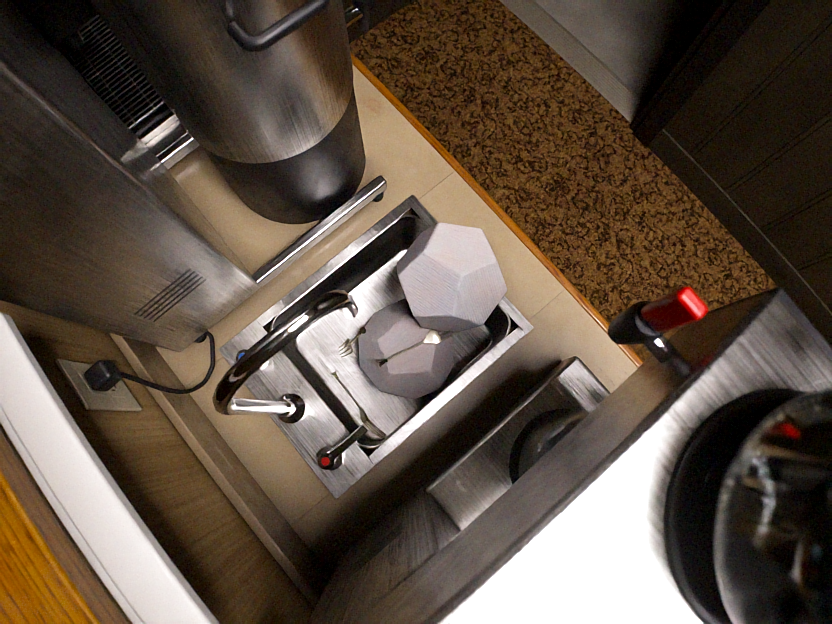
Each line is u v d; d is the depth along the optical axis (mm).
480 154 1838
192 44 410
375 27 1938
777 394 288
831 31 1022
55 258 422
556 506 284
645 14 1966
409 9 1955
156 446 596
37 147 323
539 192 1812
